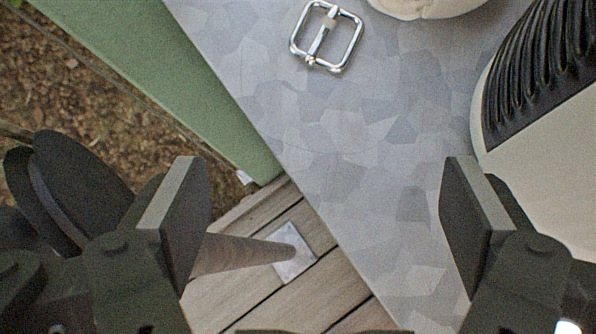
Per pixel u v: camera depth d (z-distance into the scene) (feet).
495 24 0.940
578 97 0.480
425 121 0.920
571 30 0.471
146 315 0.244
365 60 0.945
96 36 1.192
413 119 0.922
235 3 0.977
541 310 0.245
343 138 0.924
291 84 0.946
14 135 0.601
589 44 0.440
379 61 0.943
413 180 0.905
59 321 0.310
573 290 0.303
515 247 0.313
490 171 0.771
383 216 0.898
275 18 0.968
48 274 0.320
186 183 0.391
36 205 0.558
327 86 0.941
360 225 0.898
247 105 0.945
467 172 0.403
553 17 0.516
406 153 0.913
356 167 0.914
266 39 0.962
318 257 3.730
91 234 0.556
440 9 0.852
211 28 0.972
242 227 3.793
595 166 0.505
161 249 0.346
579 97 0.479
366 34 0.952
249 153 2.766
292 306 3.682
